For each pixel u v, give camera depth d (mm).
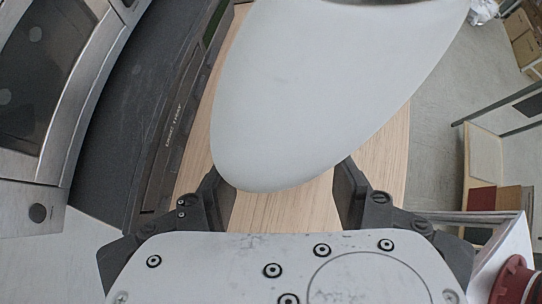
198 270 52
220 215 106
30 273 244
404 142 223
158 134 142
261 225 199
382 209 82
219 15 186
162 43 152
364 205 94
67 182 111
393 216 85
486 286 323
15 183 70
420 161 1112
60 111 96
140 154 133
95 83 121
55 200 101
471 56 1332
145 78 145
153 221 88
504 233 369
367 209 83
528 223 626
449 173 1107
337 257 54
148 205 145
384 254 53
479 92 1257
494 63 1354
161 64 148
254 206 203
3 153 61
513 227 355
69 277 361
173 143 170
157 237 65
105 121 137
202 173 206
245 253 58
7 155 63
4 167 62
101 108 139
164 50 151
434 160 1118
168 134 156
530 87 576
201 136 214
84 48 101
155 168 147
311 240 62
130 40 152
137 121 138
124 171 131
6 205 63
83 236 423
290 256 56
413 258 51
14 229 68
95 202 125
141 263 53
